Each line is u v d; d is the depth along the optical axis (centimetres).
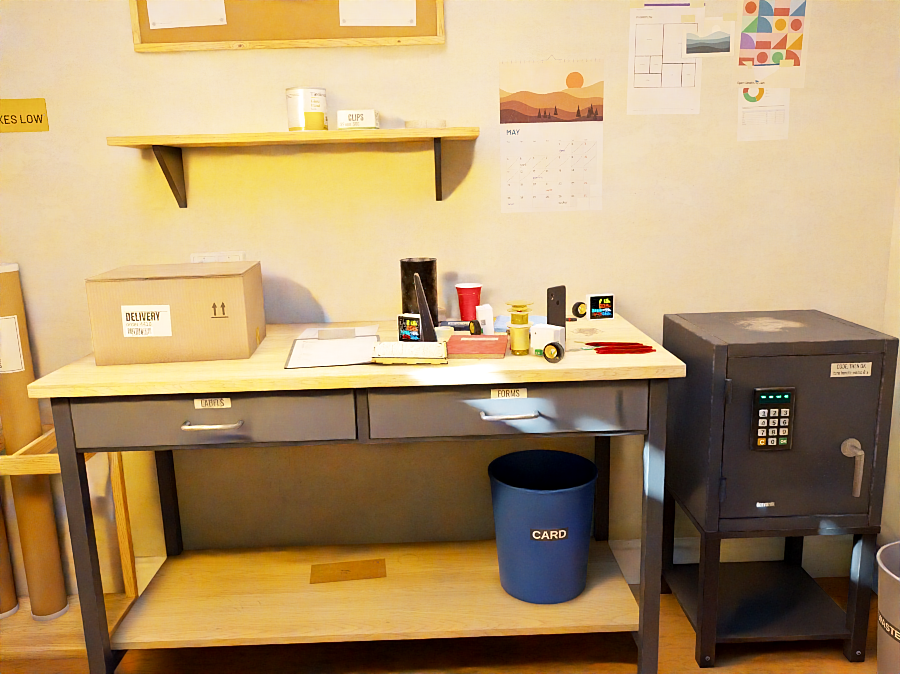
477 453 236.9
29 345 218.2
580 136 216.9
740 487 192.5
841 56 214.0
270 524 240.6
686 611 215.2
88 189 217.6
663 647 212.9
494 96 214.4
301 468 236.8
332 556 230.8
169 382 163.9
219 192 218.5
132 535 240.4
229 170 217.3
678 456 214.6
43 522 224.4
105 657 181.7
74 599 240.7
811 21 211.9
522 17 210.2
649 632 182.5
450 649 214.7
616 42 212.0
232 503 238.8
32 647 216.1
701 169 219.9
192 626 196.3
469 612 199.1
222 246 221.8
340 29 208.6
